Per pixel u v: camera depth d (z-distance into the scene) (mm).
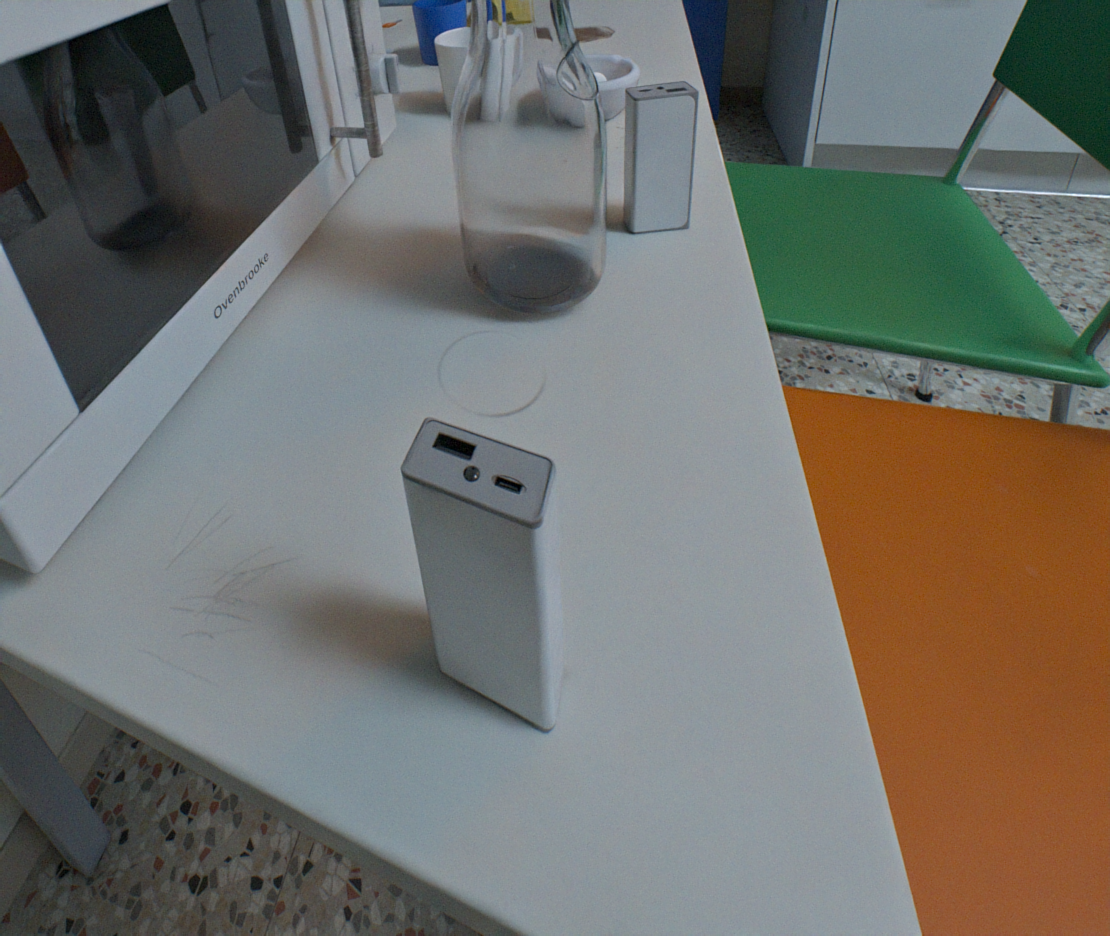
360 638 233
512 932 167
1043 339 634
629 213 437
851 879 165
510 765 195
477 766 196
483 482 171
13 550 255
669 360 332
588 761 193
